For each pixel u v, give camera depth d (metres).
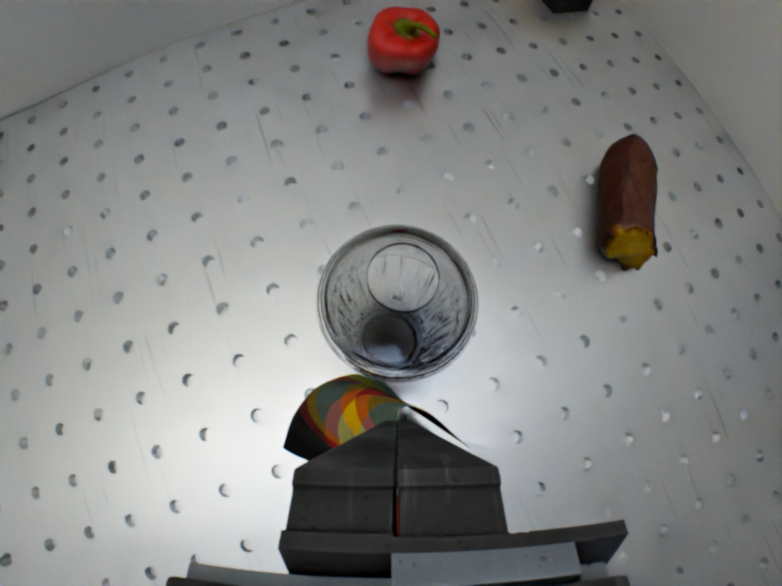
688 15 0.494
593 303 0.435
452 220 0.452
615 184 0.425
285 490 0.371
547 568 0.085
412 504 0.105
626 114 0.513
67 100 0.482
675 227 0.468
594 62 0.537
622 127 0.505
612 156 0.440
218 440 0.379
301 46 0.514
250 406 0.390
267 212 0.444
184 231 0.434
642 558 0.364
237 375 0.397
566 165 0.481
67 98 0.483
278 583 0.089
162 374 0.393
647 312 0.436
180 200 0.444
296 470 0.111
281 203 0.448
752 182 0.501
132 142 0.463
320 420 0.319
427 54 0.454
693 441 0.399
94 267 0.418
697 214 0.477
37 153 0.456
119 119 0.473
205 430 0.392
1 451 0.356
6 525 0.336
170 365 0.396
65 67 0.456
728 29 0.452
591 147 0.491
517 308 0.436
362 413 0.248
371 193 0.456
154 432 0.377
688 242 0.464
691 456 0.394
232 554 0.351
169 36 0.499
